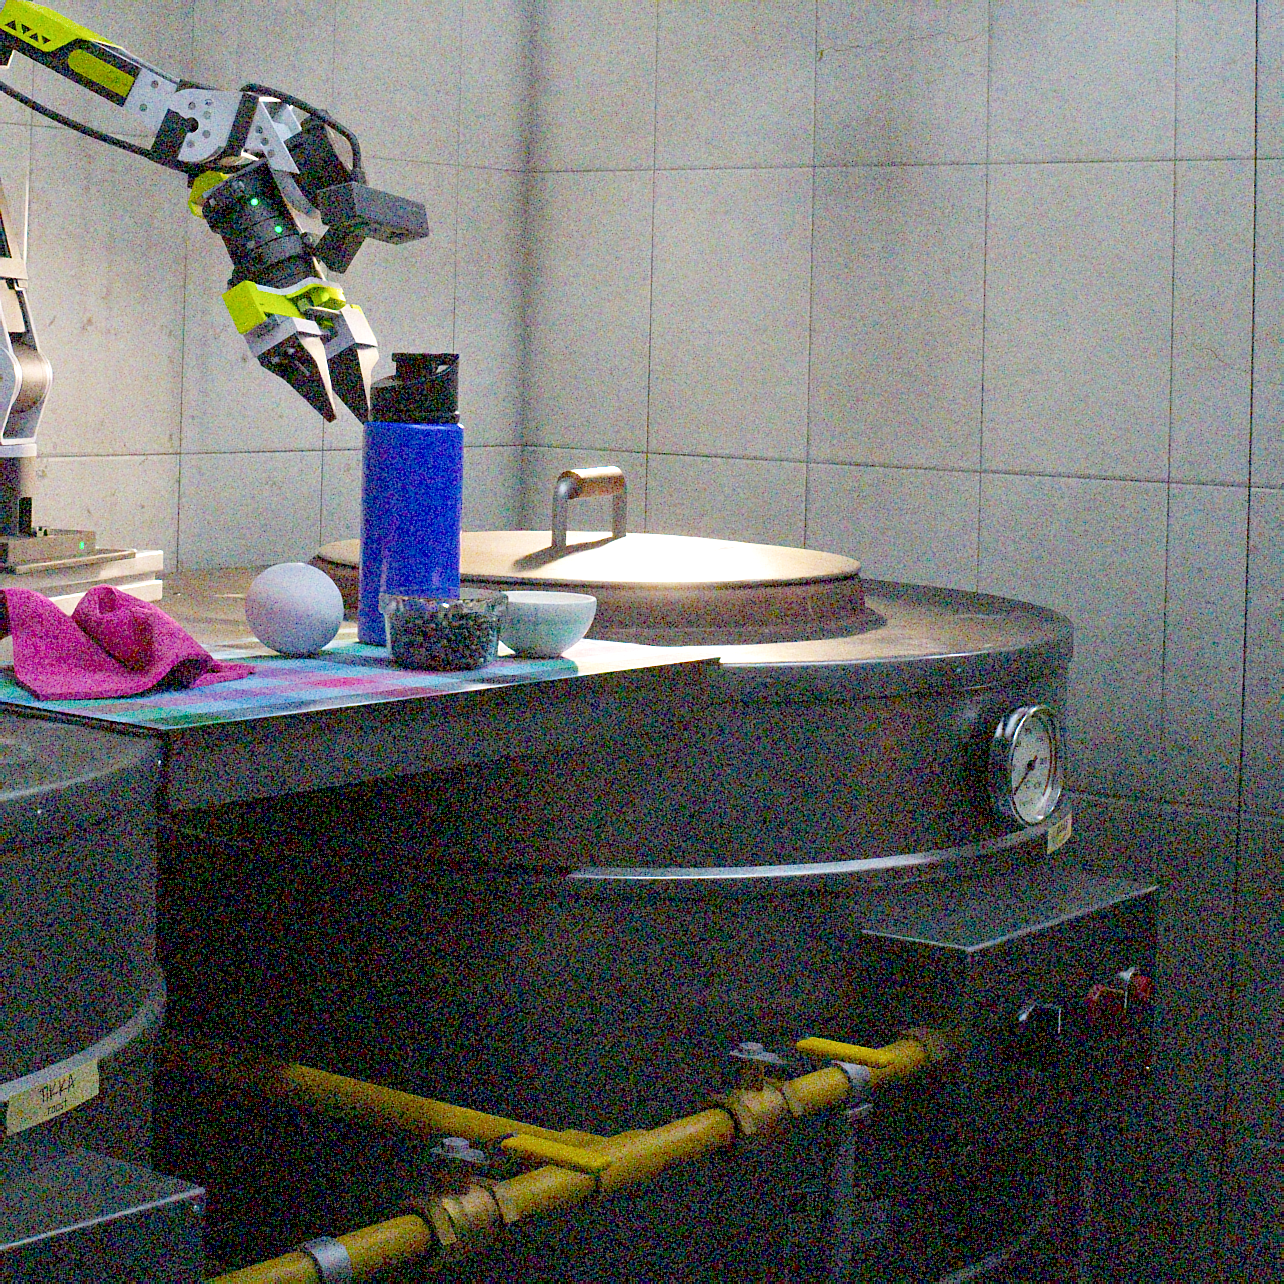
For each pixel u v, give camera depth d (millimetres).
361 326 2074
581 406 2984
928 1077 1929
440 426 1960
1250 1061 2446
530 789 1954
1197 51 2539
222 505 2681
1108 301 2586
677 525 2894
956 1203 2048
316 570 1882
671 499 2901
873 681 1996
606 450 2959
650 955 1945
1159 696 2529
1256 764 2462
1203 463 2514
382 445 1959
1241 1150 2445
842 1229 1846
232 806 2053
